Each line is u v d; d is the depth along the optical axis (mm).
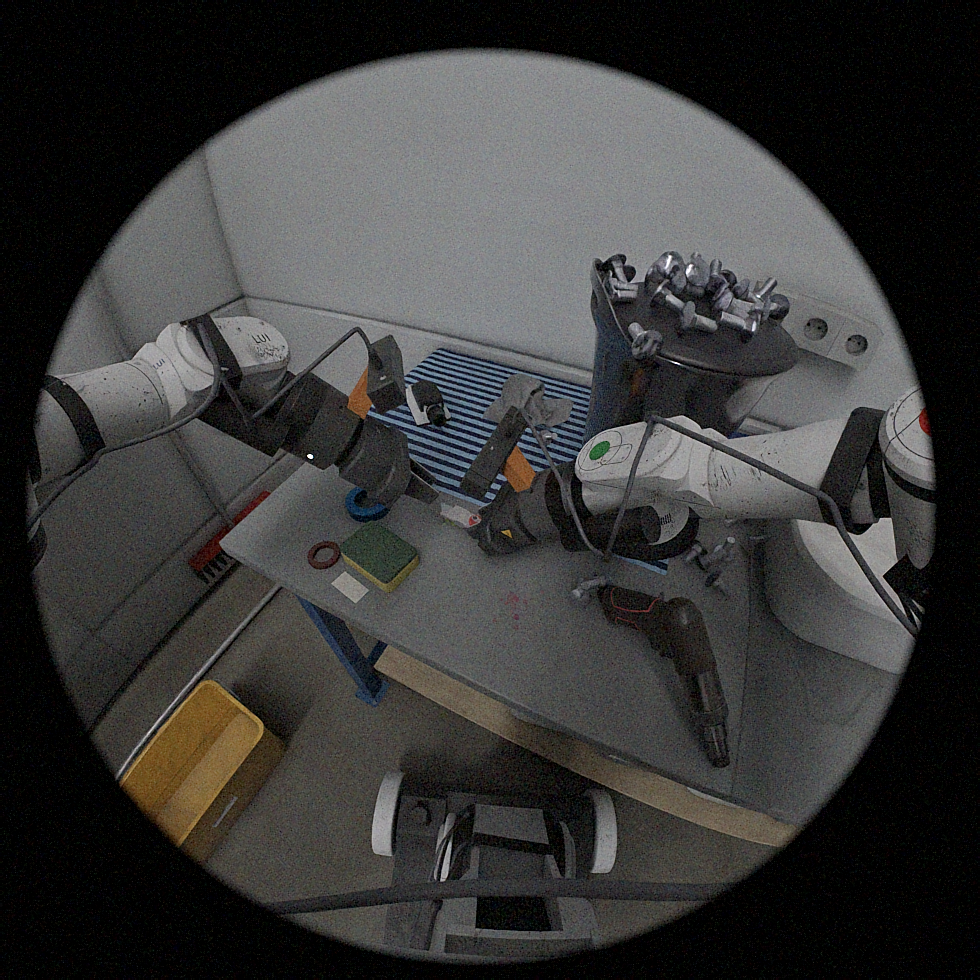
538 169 644
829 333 565
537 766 1103
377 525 566
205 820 817
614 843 822
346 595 525
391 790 902
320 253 962
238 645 1321
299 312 1137
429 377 897
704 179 546
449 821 534
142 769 856
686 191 571
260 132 775
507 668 465
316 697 1219
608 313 370
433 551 576
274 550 572
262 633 1356
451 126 645
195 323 295
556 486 421
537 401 807
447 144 671
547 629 499
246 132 784
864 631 410
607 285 387
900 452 160
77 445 232
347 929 804
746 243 581
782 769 381
